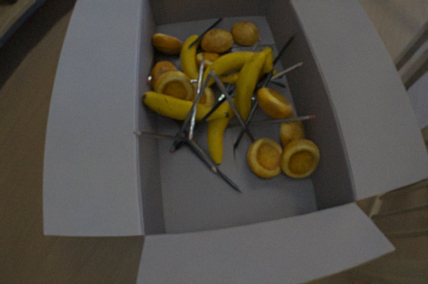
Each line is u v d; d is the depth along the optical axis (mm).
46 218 259
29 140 526
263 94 432
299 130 459
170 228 455
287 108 428
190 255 274
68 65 342
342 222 287
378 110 331
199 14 607
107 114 345
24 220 458
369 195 310
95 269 430
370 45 356
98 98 347
